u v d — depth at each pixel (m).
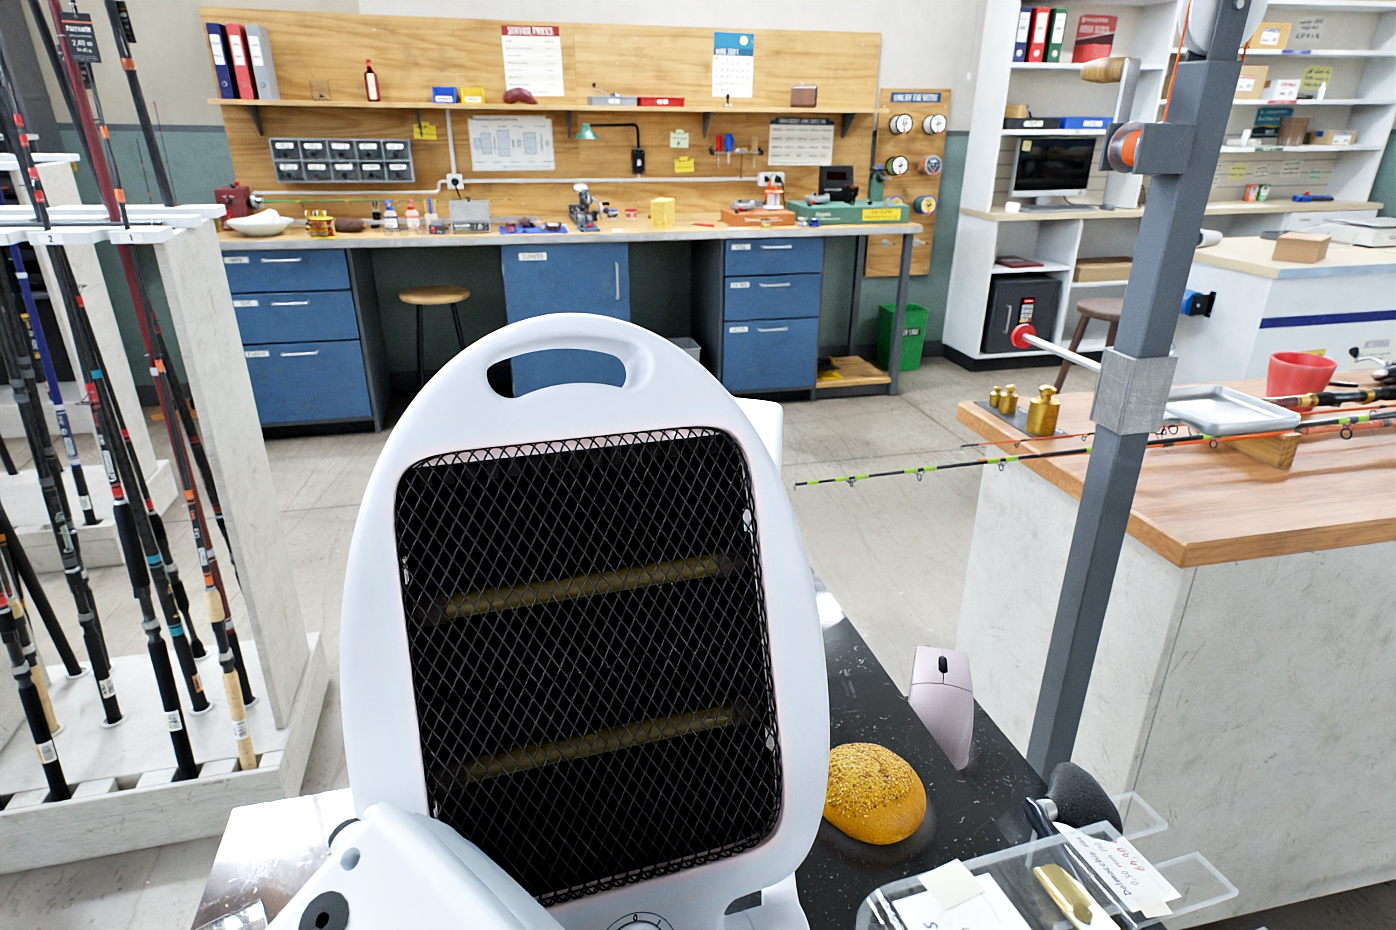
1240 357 3.119
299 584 2.685
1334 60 5.046
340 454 3.669
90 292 2.760
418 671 0.385
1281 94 4.794
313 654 2.105
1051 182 4.774
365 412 3.829
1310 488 1.289
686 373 0.421
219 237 3.457
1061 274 4.848
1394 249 3.327
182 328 1.488
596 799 0.455
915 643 2.423
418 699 0.387
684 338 4.288
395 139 3.919
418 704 0.388
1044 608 1.485
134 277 1.565
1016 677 1.590
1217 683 1.279
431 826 0.352
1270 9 4.814
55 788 1.670
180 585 1.999
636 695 0.461
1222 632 1.235
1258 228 5.142
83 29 1.298
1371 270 3.023
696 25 4.133
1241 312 3.099
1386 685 1.384
